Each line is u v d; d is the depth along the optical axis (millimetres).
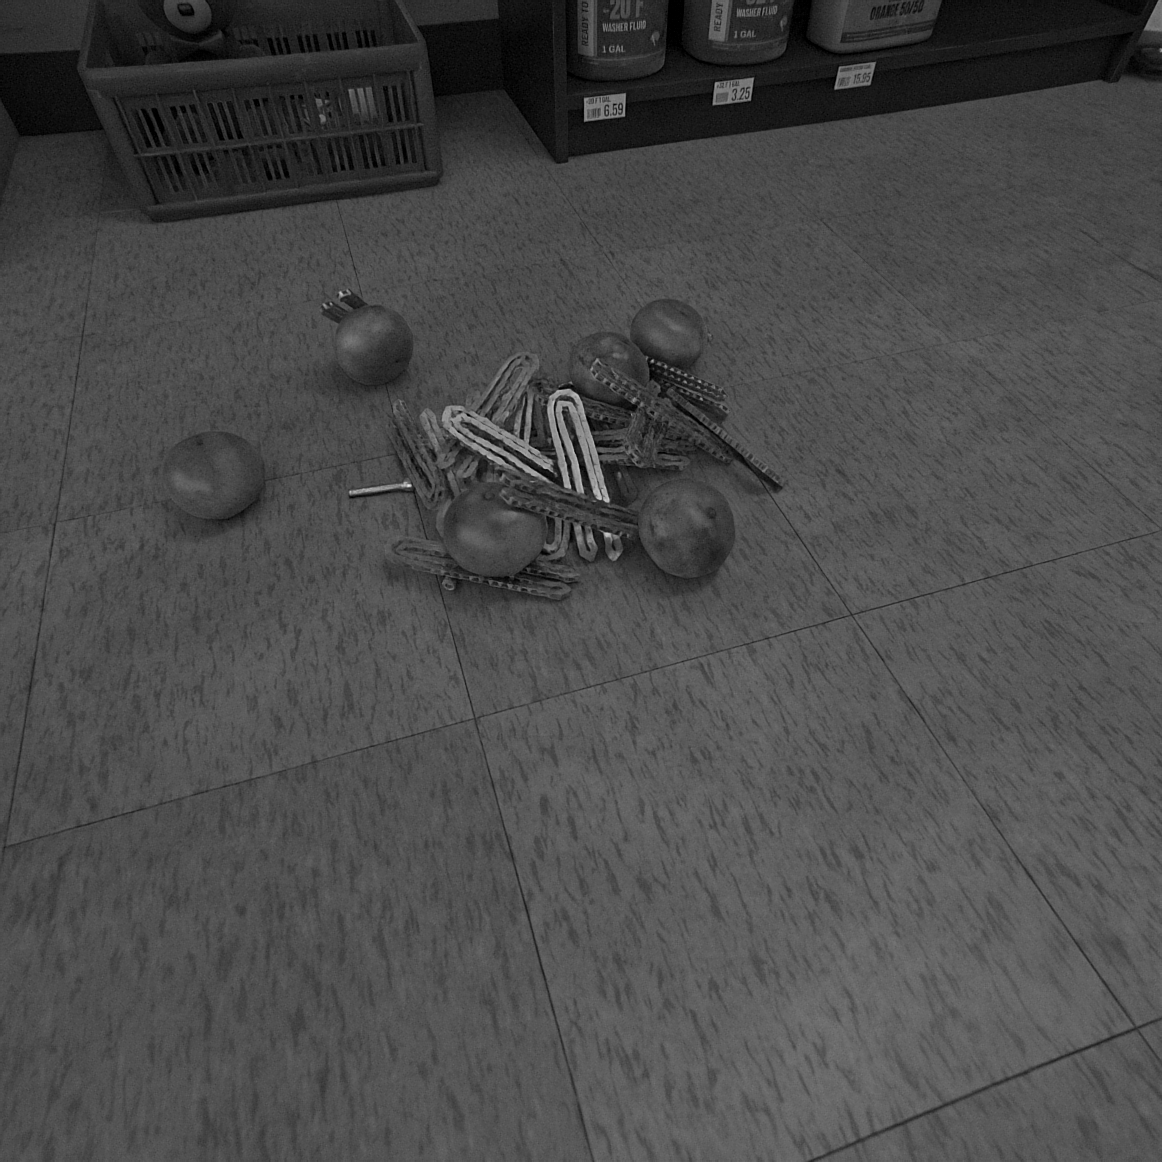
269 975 456
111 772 537
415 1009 444
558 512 605
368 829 512
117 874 493
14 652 601
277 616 624
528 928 472
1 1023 442
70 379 823
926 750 549
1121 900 484
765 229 1038
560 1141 406
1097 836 510
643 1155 402
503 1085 421
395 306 915
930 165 1165
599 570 655
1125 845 506
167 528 685
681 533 601
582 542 656
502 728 560
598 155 1187
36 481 723
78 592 639
